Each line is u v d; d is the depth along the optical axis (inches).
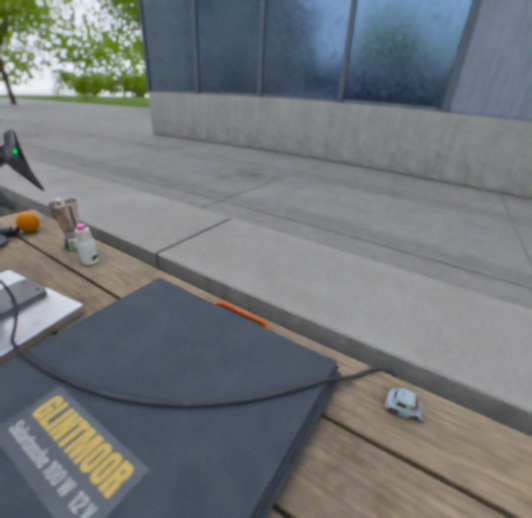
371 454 11.90
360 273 25.24
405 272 25.85
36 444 10.62
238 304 22.99
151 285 20.24
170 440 11.21
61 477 9.75
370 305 21.34
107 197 38.84
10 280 19.79
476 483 11.02
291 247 28.79
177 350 15.31
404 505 10.31
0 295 17.70
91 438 11.00
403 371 17.38
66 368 13.76
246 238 29.96
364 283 23.89
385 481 11.01
